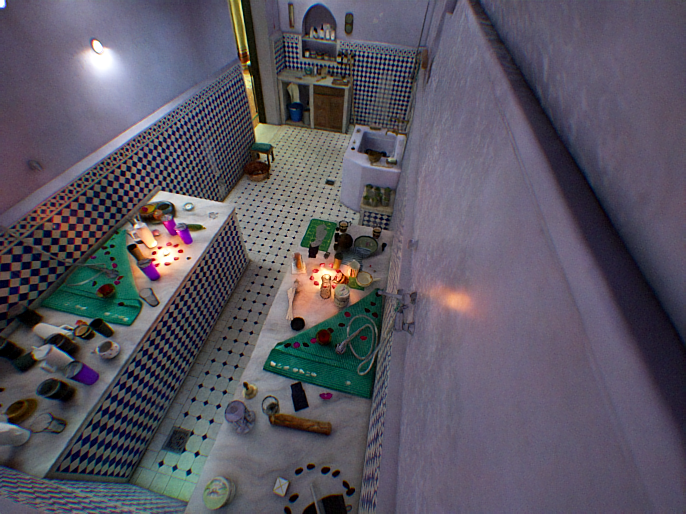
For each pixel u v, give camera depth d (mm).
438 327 838
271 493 1337
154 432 2118
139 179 2472
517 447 381
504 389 438
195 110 3003
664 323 225
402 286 1489
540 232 428
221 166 3666
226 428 1496
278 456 1429
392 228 2796
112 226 2303
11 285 1715
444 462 604
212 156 3434
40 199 1787
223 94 3427
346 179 3627
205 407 2255
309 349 1765
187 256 2223
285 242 3437
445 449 613
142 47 2307
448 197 1033
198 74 2999
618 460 246
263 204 3868
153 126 2517
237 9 6261
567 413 311
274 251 3337
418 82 3473
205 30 2971
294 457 1430
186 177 3055
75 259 2062
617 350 219
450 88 1450
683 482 164
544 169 372
